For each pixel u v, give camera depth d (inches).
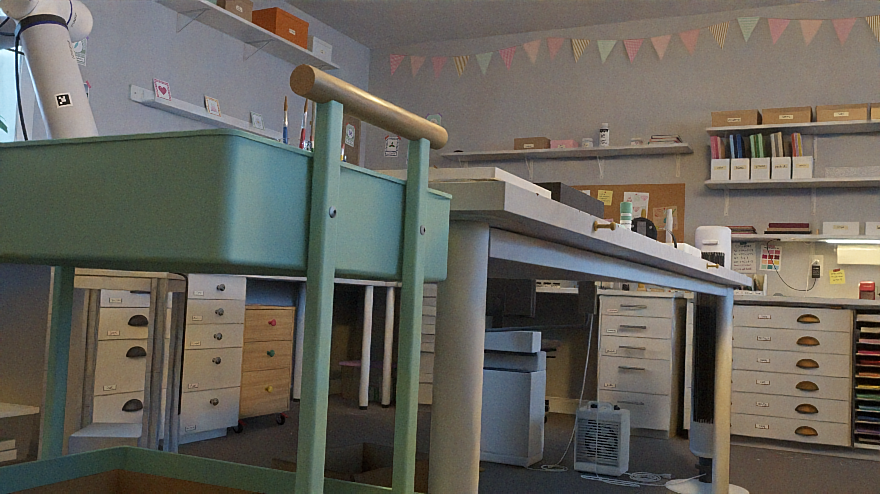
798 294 181.44
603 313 174.95
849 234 170.19
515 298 180.07
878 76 177.55
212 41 177.04
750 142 188.07
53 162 23.18
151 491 34.45
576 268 50.69
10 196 23.88
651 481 127.17
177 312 103.21
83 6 99.07
